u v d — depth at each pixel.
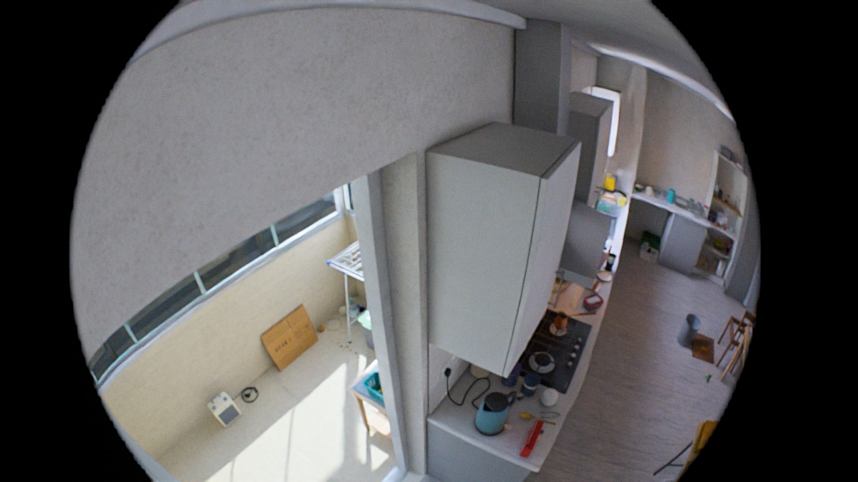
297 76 0.506
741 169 2.479
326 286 3.279
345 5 0.480
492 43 1.006
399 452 1.917
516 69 1.199
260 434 2.316
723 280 3.378
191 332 2.120
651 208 4.144
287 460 2.148
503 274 0.937
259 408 2.528
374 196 0.974
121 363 1.587
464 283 1.040
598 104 1.820
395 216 1.015
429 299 1.170
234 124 0.446
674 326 3.016
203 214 0.453
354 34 0.562
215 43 0.353
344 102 0.615
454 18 0.791
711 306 3.146
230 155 0.461
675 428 1.979
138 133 0.310
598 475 1.876
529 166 0.795
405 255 1.071
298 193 0.603
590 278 1.255
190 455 1.986
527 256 0.863
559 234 1.092
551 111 1.209
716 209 3.331
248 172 0.500
